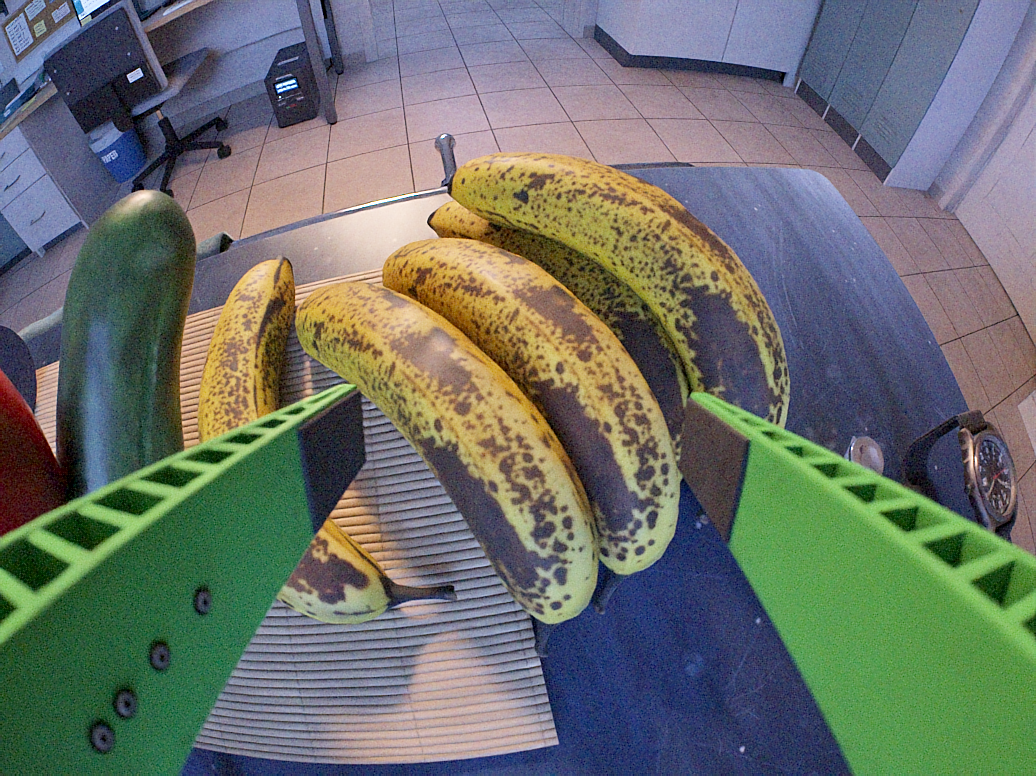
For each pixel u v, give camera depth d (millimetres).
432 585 164
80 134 1186
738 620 161
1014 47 668
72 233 1369
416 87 1670
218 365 164
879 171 1547
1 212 960
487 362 138
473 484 125
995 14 575
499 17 2109
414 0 2340
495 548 127
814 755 128
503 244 201
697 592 167
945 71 923
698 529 179
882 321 232
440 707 142
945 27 796
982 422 141
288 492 67
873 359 219
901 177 1503
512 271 159
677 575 170
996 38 679
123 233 102
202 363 204
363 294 158
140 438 125
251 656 144
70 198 1202
